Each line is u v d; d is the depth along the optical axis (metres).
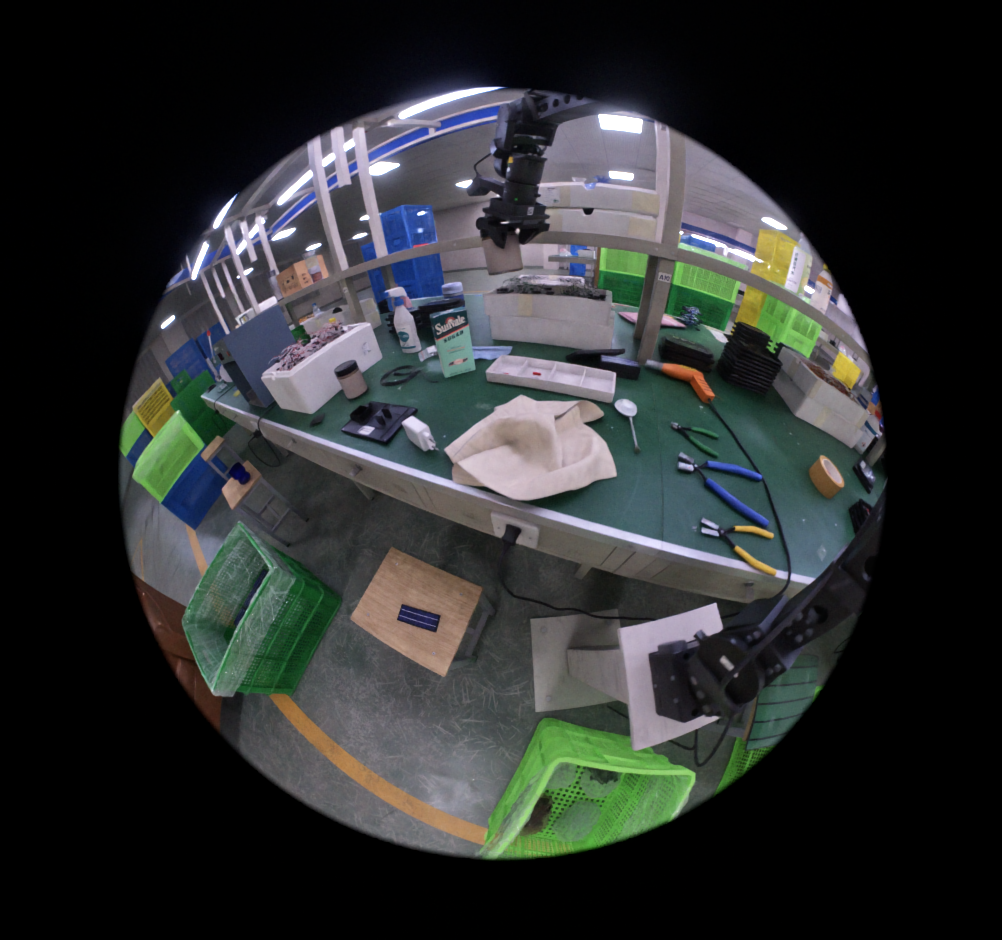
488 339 0.814
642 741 0.175
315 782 0.360
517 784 0.412
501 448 0.421
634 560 0.360
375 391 0.642
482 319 0.995
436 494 0.453
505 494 0.365
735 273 0.329
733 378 0.573
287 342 0.696
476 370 0.658
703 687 0.144
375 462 0.452
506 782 0.478
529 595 0.955
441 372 0.669
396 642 0.488
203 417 1.815
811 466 0.344
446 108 0.848
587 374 0.594
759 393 0.557
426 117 0.972
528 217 0.279
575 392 0.536
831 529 0.247
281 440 0.707
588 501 0.366
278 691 0.565
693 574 0.327
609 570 0.425
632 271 1.788
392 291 0.620
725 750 0.369
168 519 1.286
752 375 0.554
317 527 1.216
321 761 0.449
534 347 0.741
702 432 0.443
